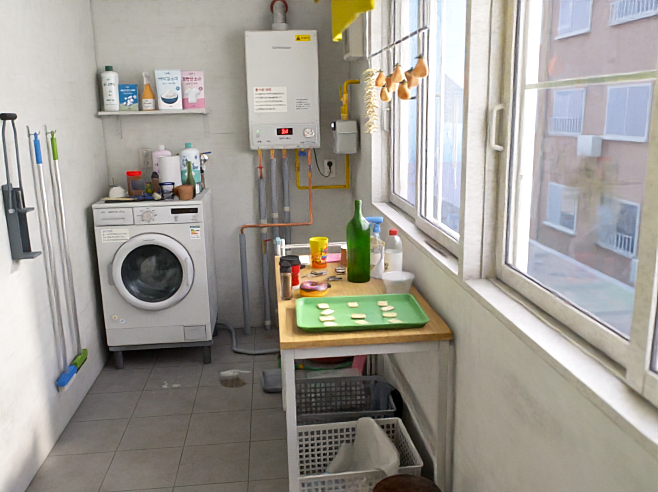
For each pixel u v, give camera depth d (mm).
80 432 2834
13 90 2455
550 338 1309
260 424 2871
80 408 3067
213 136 3861
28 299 2515
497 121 1675
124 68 3715
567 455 1170
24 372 2443
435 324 1898
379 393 2626
